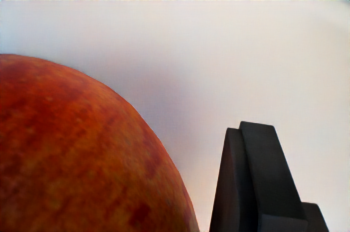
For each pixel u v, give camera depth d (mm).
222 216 104
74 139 106
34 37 152
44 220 97
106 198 103
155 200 111
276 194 87
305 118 142
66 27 149
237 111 145
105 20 147
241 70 142
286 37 137
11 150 100
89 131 109
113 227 102
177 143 151
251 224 83
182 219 117
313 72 138
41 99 109
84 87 118
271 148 104
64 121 108
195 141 150
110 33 147
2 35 154
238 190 90
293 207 84
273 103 142
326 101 139
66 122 108
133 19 145
